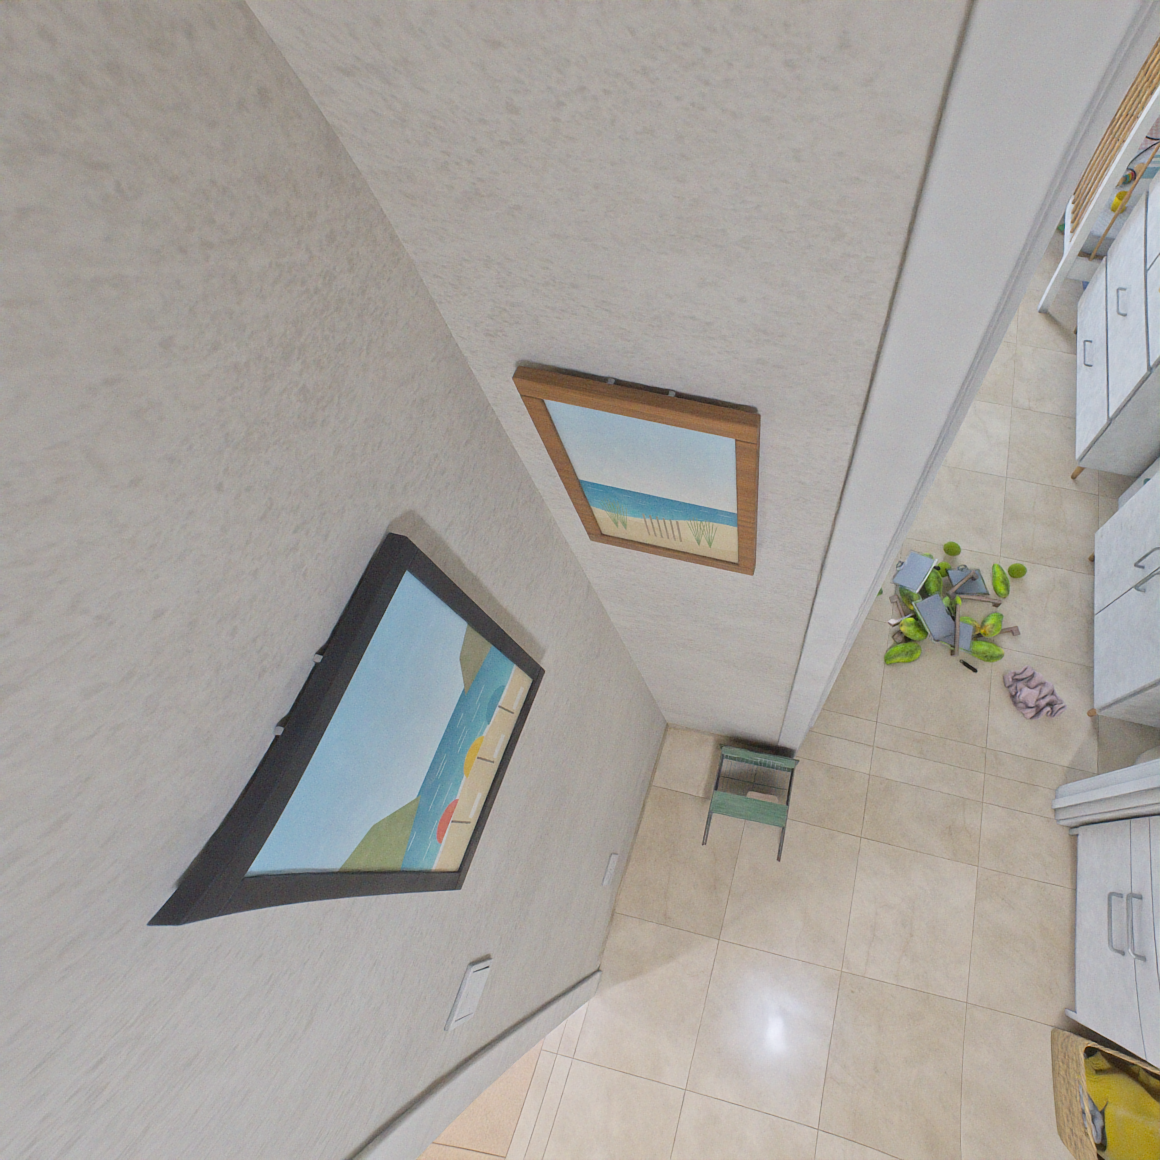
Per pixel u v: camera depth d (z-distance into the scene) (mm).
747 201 408
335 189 443
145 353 359
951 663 2337
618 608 1192
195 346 376
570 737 1179
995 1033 1865
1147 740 2229
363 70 402
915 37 315
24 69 336
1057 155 332
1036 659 2348
